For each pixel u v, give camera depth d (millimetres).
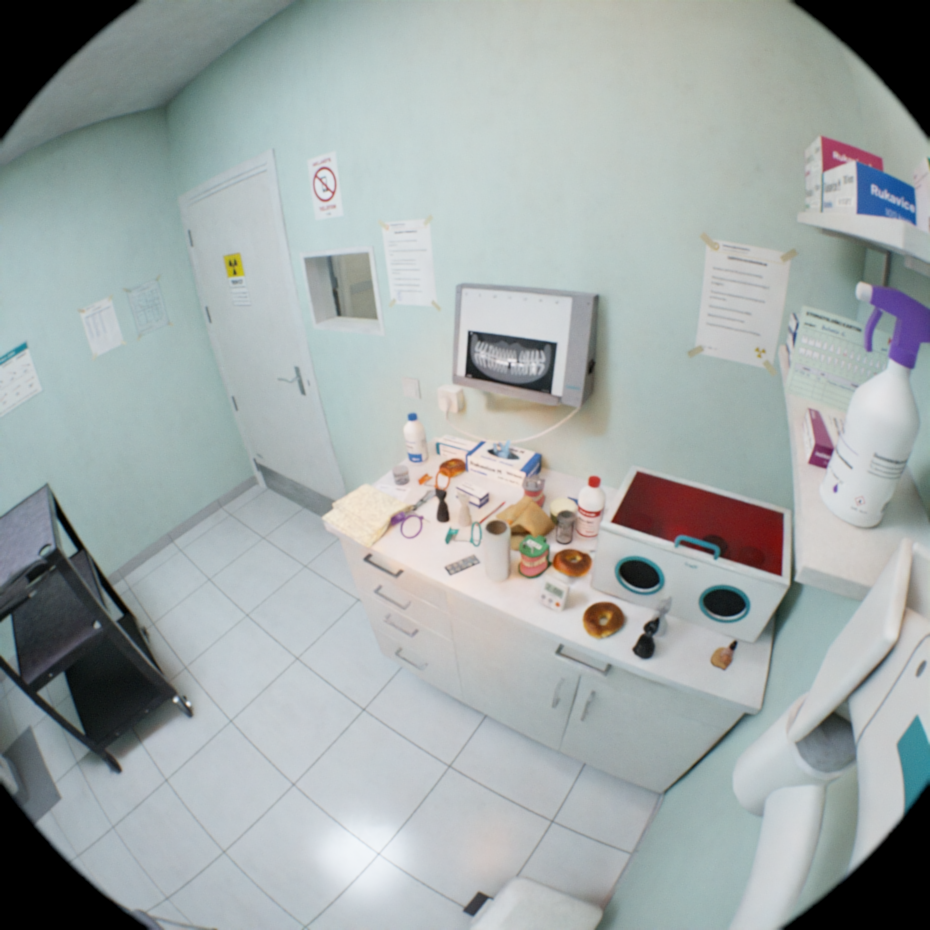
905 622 110
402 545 1241
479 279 1281
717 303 931
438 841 1186
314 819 1243
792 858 116
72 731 1074
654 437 1219
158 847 982
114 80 941
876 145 419
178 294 2253
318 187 1420
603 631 922
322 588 2265
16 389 1508
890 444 283
